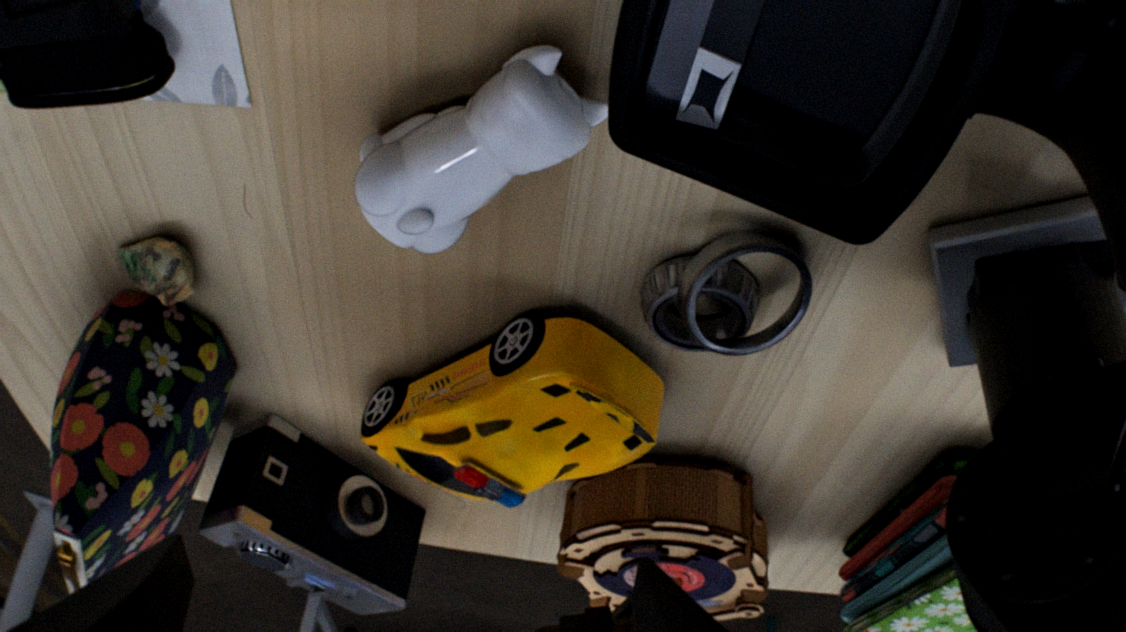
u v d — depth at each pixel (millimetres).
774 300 343
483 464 372
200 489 549
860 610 454
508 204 318
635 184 304
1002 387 273
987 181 284
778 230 314
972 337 307
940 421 398
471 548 563
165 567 107
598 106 264
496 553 565
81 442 319
